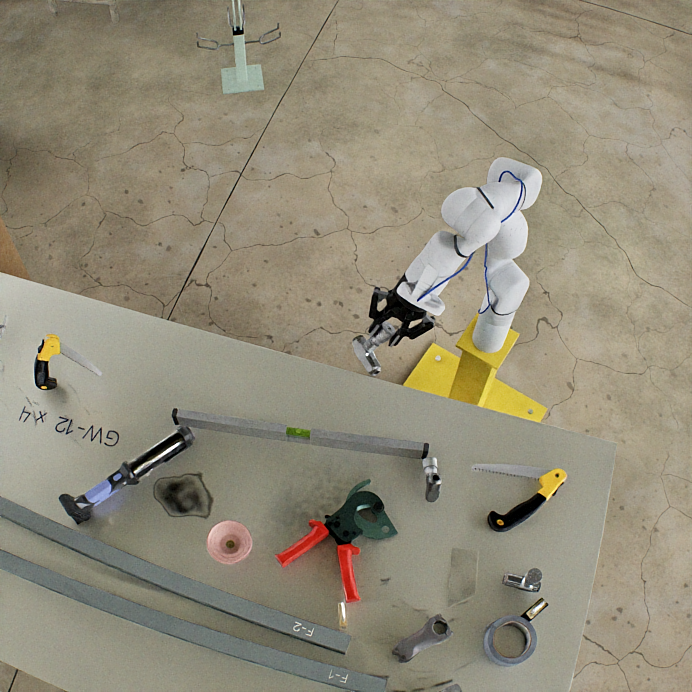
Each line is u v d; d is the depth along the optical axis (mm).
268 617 1567
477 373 2289
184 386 1888
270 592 1634
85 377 1890
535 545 1706
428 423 1859
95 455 1783
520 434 1851
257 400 1876
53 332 1954
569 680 1539
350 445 1792
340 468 1793
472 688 1532
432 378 2819
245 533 1655
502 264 1944
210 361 1927
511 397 2788
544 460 1816
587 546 1705
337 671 1511
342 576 1624
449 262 1369
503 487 1779
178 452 1774
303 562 1673
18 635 1541
